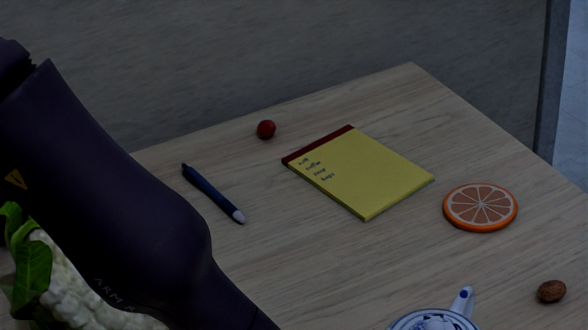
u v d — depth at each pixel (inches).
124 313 22.13
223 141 36.21
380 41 41.66
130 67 35.92
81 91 35.43
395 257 28.40
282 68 39.80
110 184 11.46
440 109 36.57
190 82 37.83
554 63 48.18
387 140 34.84
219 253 29.64
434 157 33.37
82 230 11.55
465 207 29.89
